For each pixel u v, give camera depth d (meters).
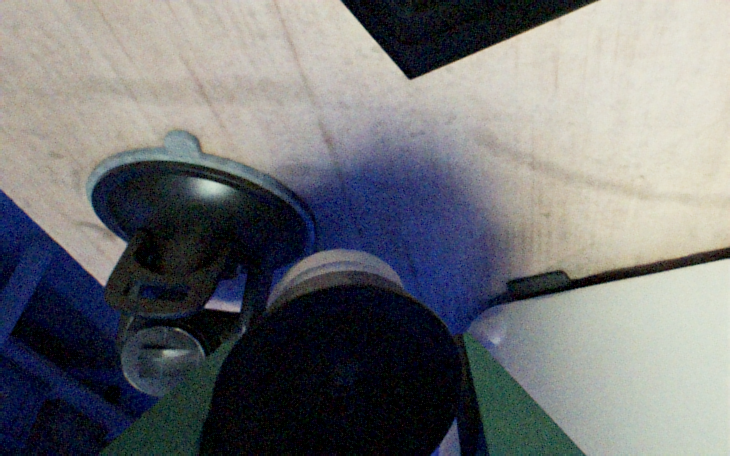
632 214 0.221
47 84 0.172
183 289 0.194
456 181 0.206
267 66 0.167
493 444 0.118
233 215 0.201
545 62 0.166
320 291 0.115
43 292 1.897
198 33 0.159
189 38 0.160
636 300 0.231
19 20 0.156
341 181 0.205
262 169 0.200
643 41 0.161
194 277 0.192
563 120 0.184
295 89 0.174
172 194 0.194
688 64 0.167
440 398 0.130
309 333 0.122
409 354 0.130
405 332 0.129
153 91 0.174
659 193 0.211
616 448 0.197
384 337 0.128
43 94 0.175
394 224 0.225
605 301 0.236
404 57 0.108
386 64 0.167
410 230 0.228
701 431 0.191
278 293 0.143
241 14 0.155
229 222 0.202
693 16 0.155
